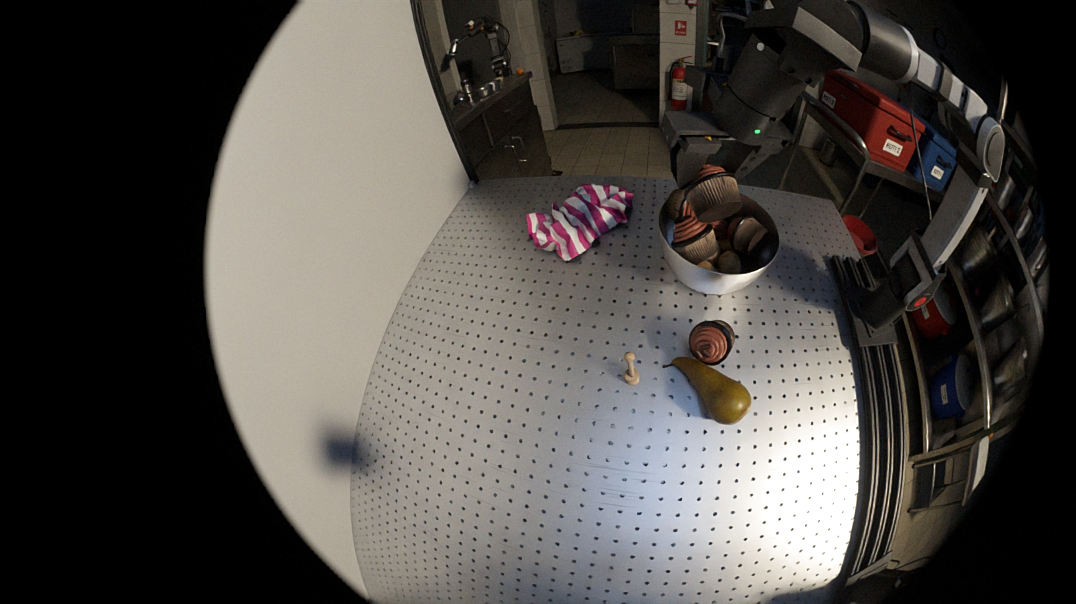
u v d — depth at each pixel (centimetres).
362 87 23.9
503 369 37.5
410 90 37.2
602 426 32.4
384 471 23.0
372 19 16.0
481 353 39.1
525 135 127.2
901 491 13.9
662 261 49.1
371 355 35.9
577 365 38.0
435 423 31.0
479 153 91.3
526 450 30.0
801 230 52.9
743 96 16.6
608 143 229.0
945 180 52.3
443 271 50.2
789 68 11.9
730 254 43.1
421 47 33.7
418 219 50.5
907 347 94.9
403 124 39.0
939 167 50.0
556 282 47.3
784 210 57.0
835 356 35.0
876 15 5.5
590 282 47.0
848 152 68.9
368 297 36.5
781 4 8.5
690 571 17.6
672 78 193.8
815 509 20.1
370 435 26.7
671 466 28.5
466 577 13.6
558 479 27.6
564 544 21.2
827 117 79.6
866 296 37.9
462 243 55.0
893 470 18.6
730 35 389.2
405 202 45.4
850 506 18.1
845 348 35.5
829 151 198.1
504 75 125.5
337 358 26.5
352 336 31.4
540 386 36.0
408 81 35.4
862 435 25.4
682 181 27.5
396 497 20.4
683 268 37.7
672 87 200.4
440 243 55.6
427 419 31.2
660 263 48.8
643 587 16.3
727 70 415.2
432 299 45.8
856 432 26.1
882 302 30.9
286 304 15.6
